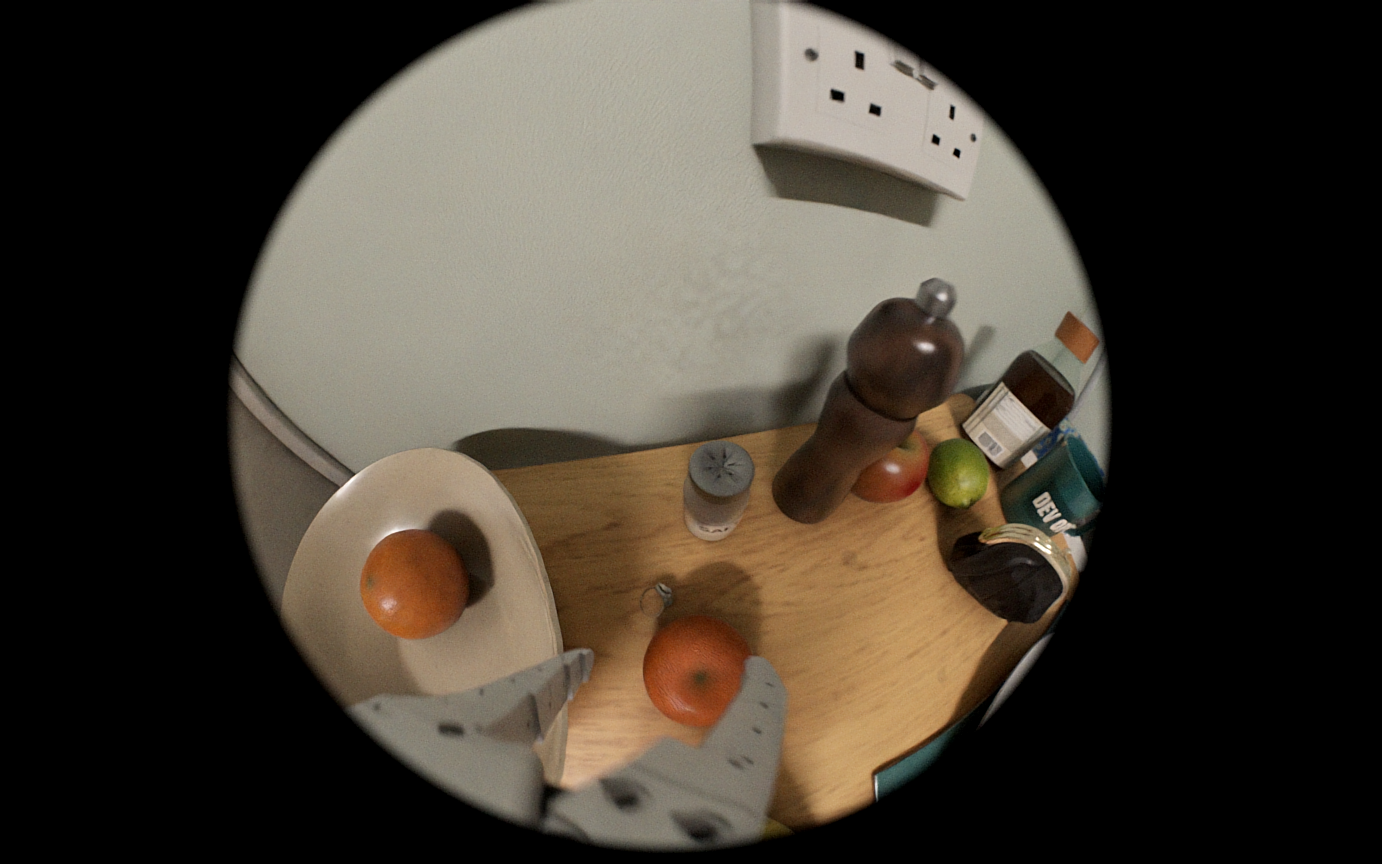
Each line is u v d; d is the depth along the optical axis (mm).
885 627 122
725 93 73
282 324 84
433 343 147
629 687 118
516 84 57
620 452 281
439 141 65
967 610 109
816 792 55
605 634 140
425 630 93
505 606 142
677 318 171
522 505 205
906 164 72
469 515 158
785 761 76
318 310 96
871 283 161
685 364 202
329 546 105
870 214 121
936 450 175
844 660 114
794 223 128
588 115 76
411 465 146
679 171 103
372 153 52
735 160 100
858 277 157
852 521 178
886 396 85
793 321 183
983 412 183
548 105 69
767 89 63
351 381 146
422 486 154
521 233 113
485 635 128
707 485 129
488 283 129
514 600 137
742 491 126
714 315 173
